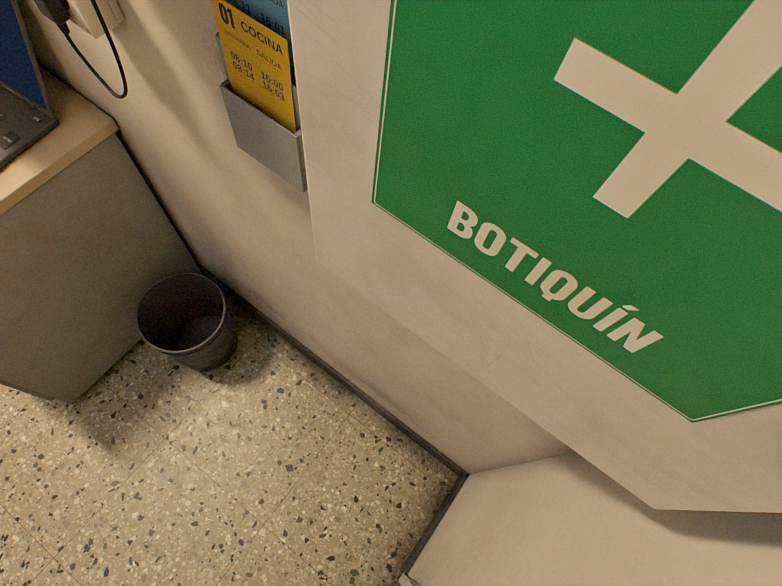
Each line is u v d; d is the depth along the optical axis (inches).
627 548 18.41
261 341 61.70
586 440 13.37
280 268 40.08
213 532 52.62
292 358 61.16
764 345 6.93
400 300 14.23
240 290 57.91
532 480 33.56
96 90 35.36
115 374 58.44
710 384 8.31
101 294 48.66
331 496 55.11
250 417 57.81
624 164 6.16
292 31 8.28
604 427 12.09
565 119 6.21
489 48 6.12
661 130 5.53
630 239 7.02
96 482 53.57
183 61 23.60
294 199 27.68
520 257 8.99
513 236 8.65
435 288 12.20
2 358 42.87
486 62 6.31
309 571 51.94
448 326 13.46
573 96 5.90
